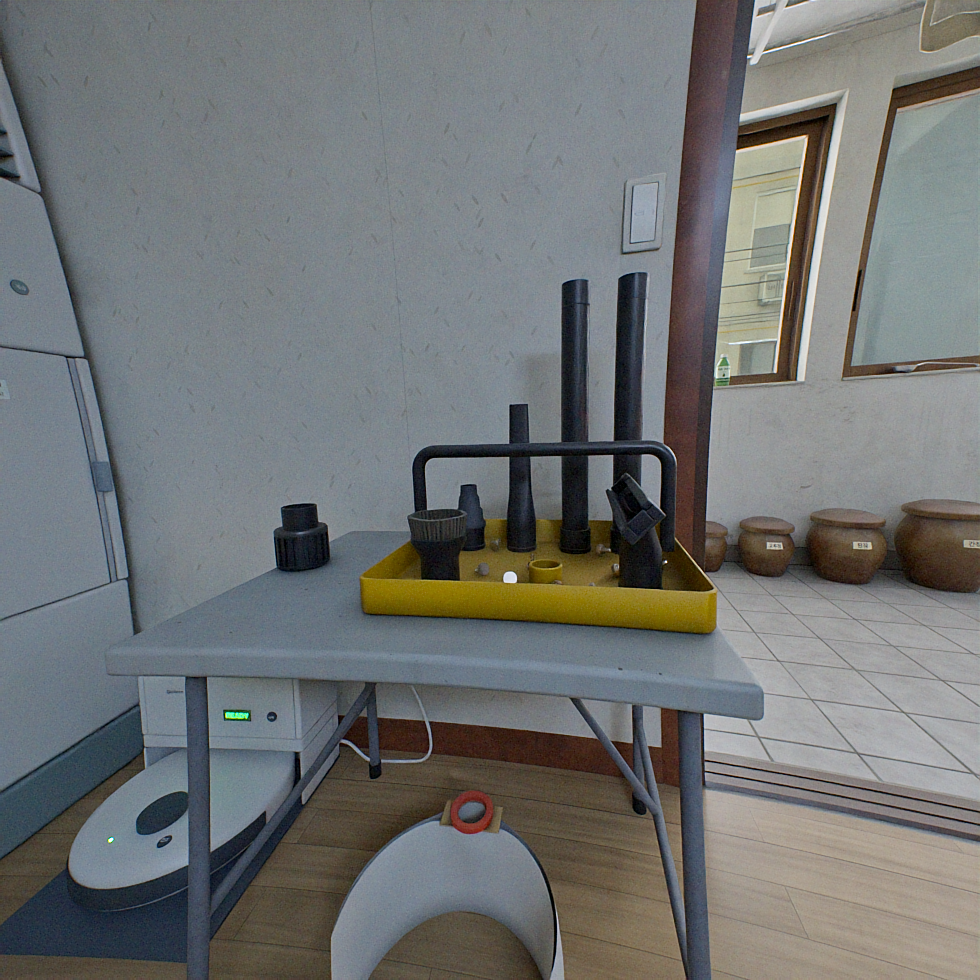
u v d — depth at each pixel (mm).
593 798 1033
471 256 966
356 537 1003
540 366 976
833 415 2383
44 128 1088
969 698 1421
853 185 2235
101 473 1121
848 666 1555
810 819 1003
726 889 865
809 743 1209
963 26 1367
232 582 1203
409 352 1023
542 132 909
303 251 1030
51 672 1060
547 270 944
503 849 778
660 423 950
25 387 1012
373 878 741
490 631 535
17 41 1067
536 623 552
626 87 876
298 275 1041
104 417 1186
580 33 877
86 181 1092
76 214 1109
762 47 1795
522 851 754
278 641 538
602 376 956
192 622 606
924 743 1232
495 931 802
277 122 997
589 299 752
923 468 2359
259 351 1087
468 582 559
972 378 2274
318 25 955
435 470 1057
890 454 2371
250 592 699
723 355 2442
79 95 1063
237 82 1000
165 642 556
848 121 2208
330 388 1071
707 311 913
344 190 993
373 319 1026
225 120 1016
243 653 524
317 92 974
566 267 936
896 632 1790
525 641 509
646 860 907
